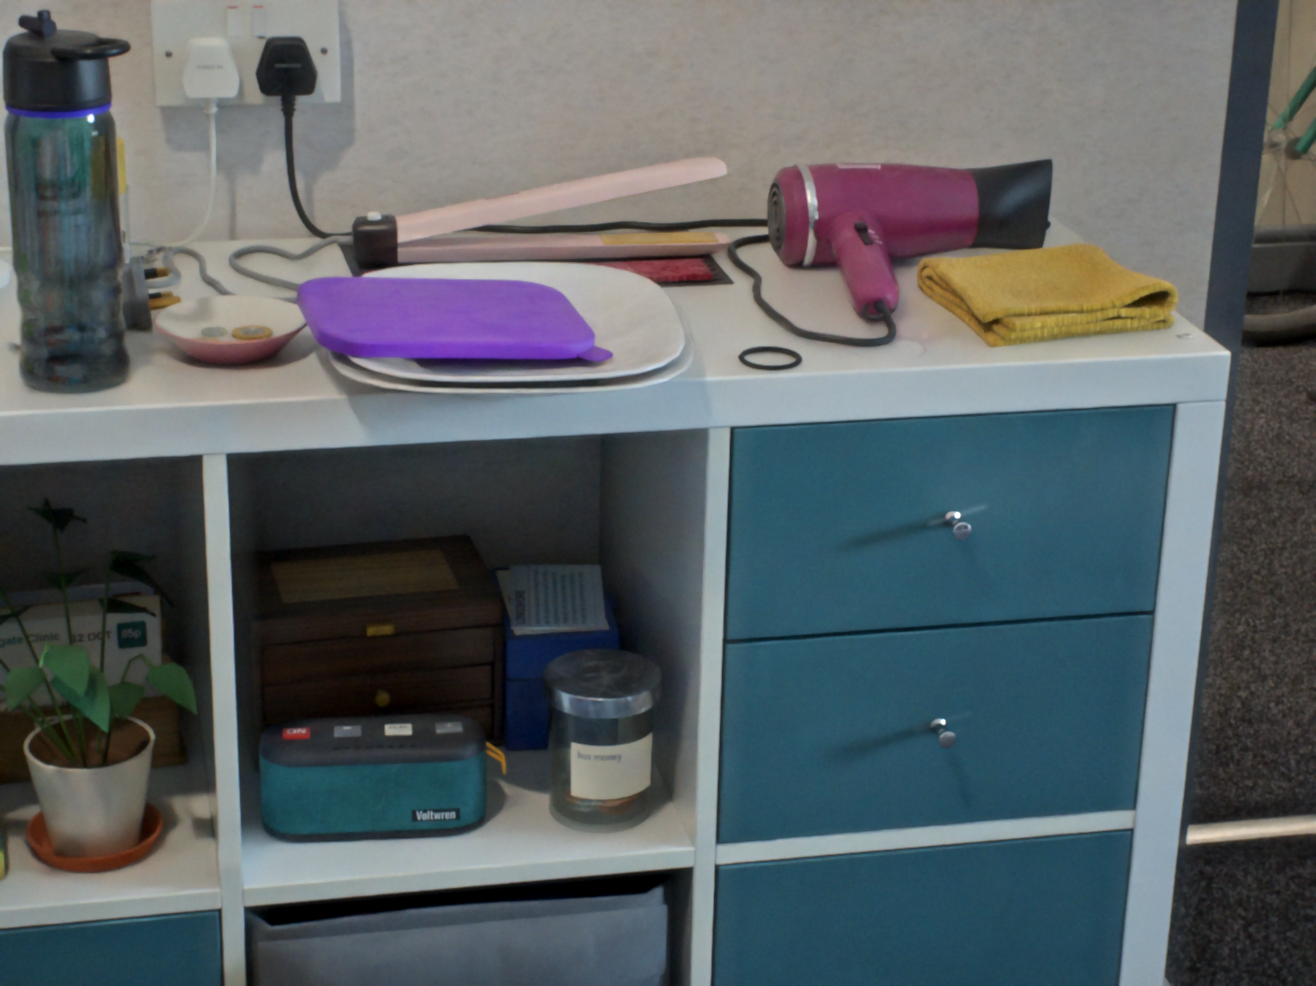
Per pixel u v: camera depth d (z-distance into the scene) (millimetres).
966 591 1956
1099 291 1991
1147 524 1968
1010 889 2061
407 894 2362
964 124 2261
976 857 2043
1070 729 2019
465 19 2136
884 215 2076
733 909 2013
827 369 1872
